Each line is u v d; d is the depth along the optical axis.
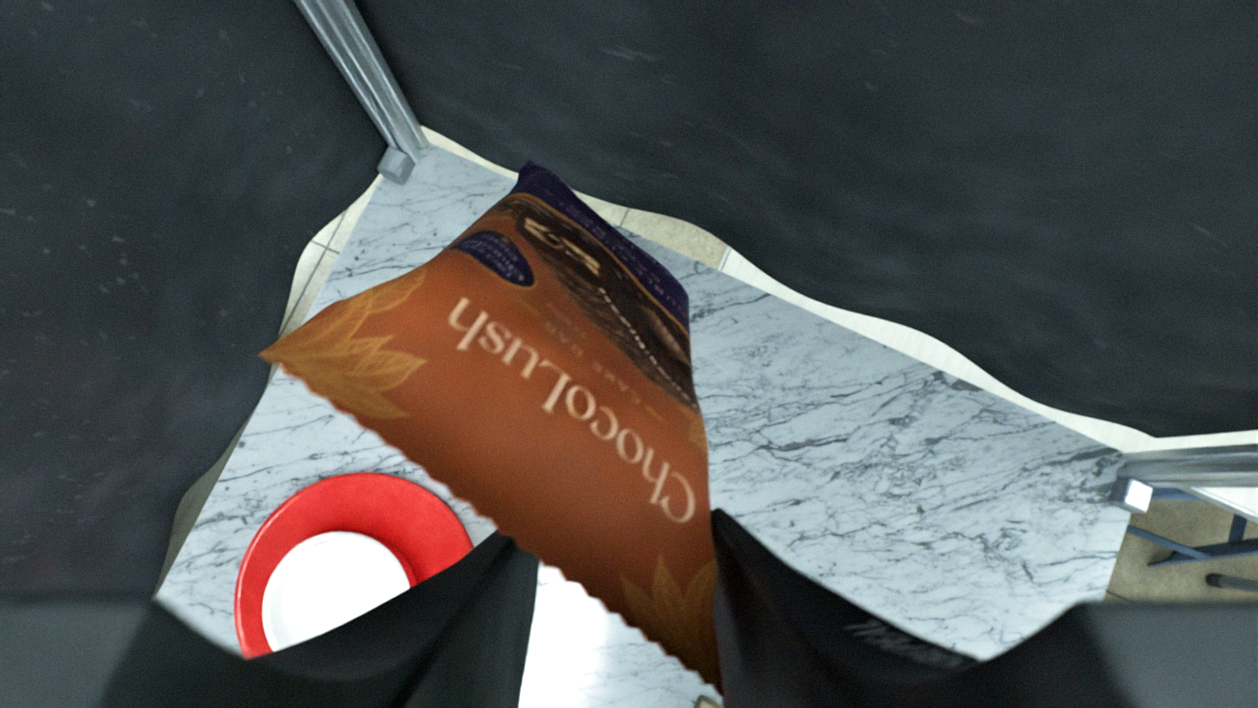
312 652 0.071
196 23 0.343
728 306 0.561
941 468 0.546
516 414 0.113
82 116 0.326
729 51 0.344
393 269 0.558
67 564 0.424
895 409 0.552
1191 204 0.297
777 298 0.563
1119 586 1.411
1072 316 0.424
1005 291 0.440
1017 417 0.554
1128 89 0.247
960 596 0.531
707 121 0.413
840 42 0.297
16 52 0.285
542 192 0.208
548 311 0.138
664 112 0.416
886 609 0.528
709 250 1.495
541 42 0.385
